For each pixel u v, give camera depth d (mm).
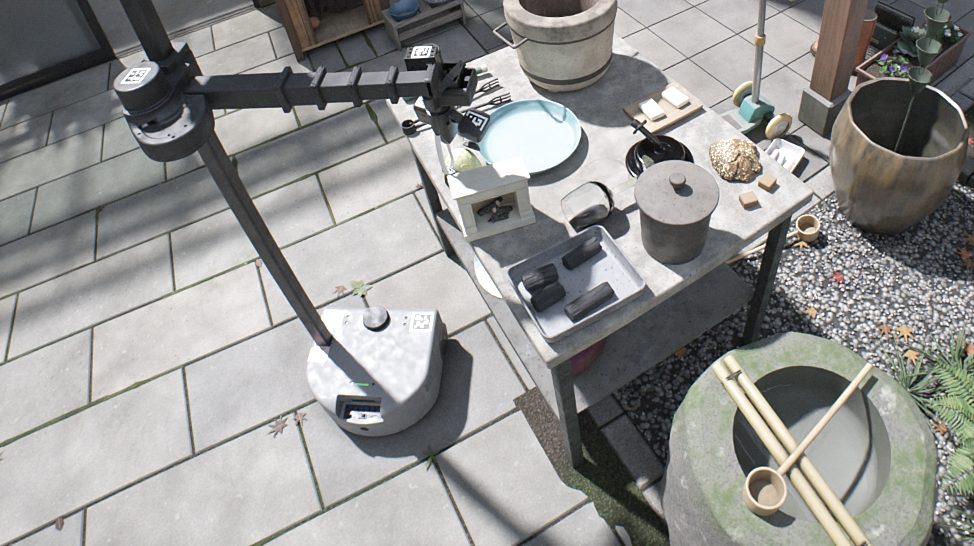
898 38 2599
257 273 1957
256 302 1857
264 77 1028
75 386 1605
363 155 2408
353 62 2952
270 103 1019
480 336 1719
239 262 1996
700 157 1348
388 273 1931
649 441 1415
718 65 2663
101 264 2000
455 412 1526
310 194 2250
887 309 1620
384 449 1447
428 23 3016
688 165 1142
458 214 1283
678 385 1533
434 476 1383
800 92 2457
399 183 2267
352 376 1478
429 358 1516
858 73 2296
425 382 1466
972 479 1135
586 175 1342
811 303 1681
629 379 1351
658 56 2761
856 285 1706
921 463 848
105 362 1673
